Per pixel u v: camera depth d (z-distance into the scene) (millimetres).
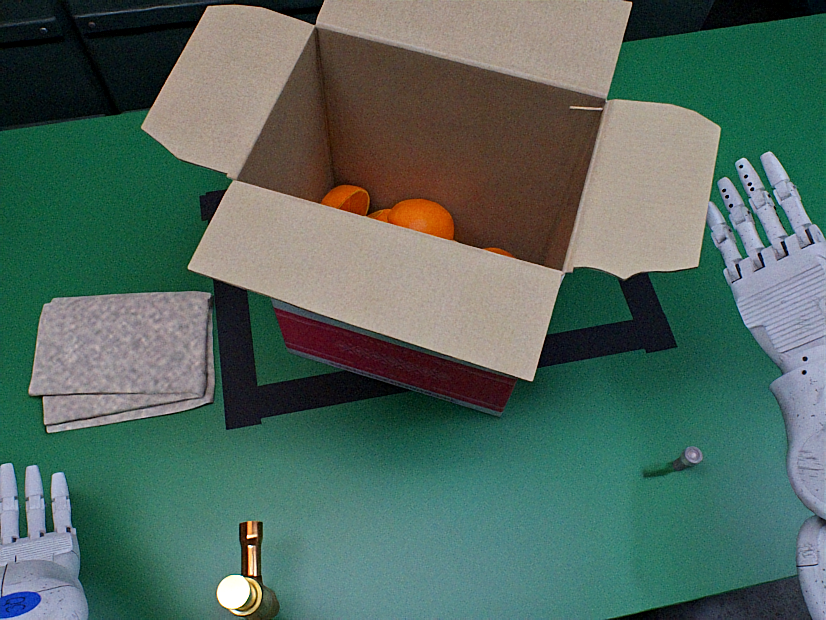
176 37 1188
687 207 517
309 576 731
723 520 763
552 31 593
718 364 839
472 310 493
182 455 781
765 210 617
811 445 518
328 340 759
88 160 944
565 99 594
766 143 979
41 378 794
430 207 748
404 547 745
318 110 683
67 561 558
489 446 792
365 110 684
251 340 840
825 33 1068
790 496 775
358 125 706
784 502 773
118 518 752
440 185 751
